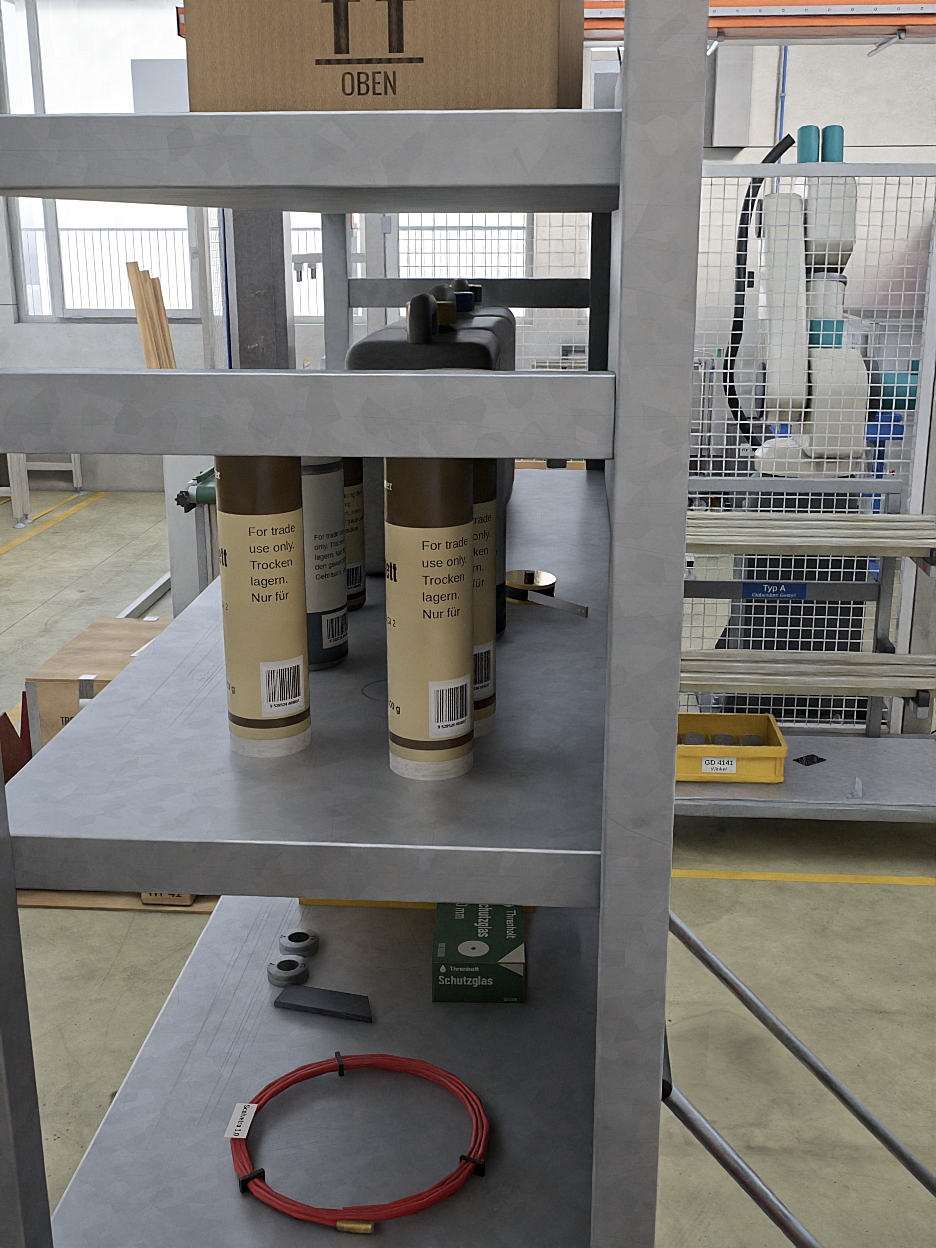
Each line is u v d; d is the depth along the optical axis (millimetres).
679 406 629
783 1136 2810
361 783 832
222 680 1022
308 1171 970
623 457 638
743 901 3789
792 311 4836
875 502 7312
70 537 8269
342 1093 1057
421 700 822
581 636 1130
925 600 4423
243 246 6865
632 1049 726
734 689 3898
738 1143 2789
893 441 7539
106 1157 985
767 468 5004
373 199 917
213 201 973
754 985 3370
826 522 4029
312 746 891
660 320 619
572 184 645
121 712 955
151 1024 3210
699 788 4033
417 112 641
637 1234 759
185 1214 928
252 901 1359
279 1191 950
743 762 4048
